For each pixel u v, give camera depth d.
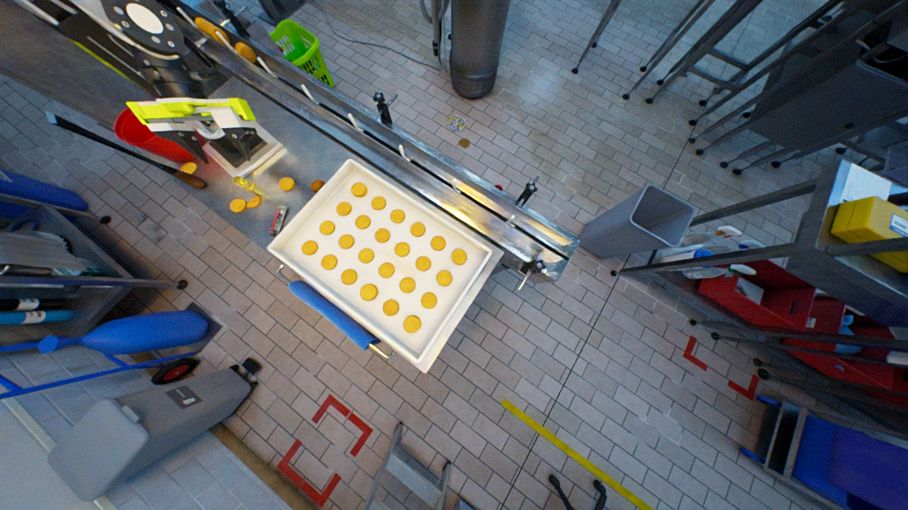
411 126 1.801
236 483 1.106
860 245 0.598
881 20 1.004
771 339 1.202
